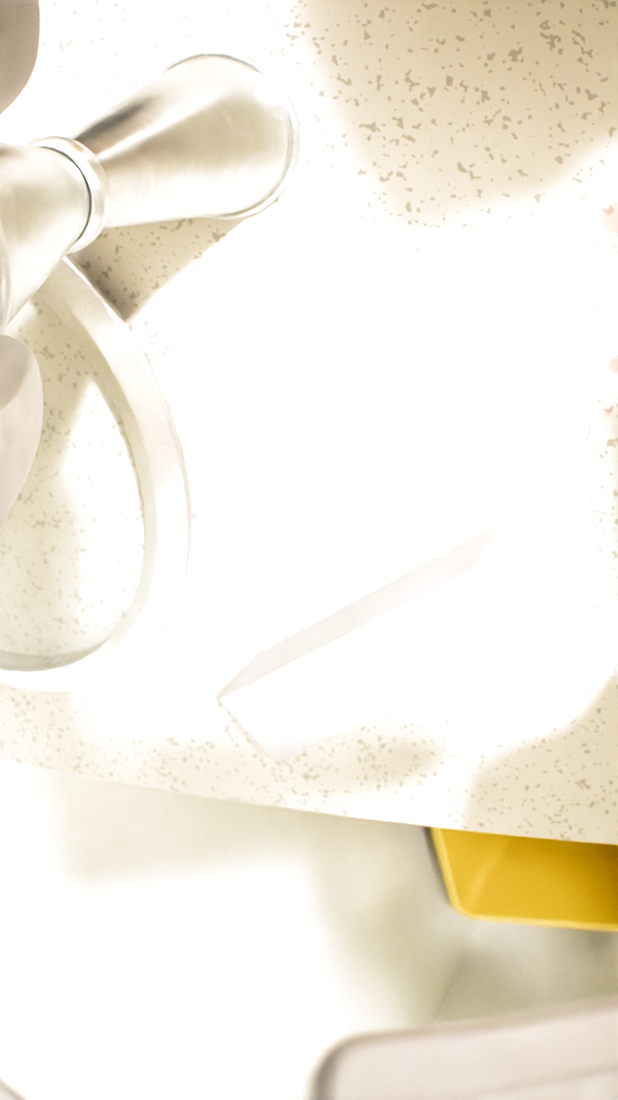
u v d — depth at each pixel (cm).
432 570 28.0
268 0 23.1
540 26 21.1
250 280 27.1
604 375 24.6
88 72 25.8
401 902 118.4
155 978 75.5
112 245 28.2
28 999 62.8
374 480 28.6
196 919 80.7
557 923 116.4
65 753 40.0
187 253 27.5
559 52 21.2
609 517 26.4
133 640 33.5
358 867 107.5
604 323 24.0
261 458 29.7
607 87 21.2
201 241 27.1
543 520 27.2
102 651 34.2
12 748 41.3
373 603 29.1
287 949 94.1
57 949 65.7
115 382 28.8
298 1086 96.5
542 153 22.6
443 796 33.3
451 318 25.5
